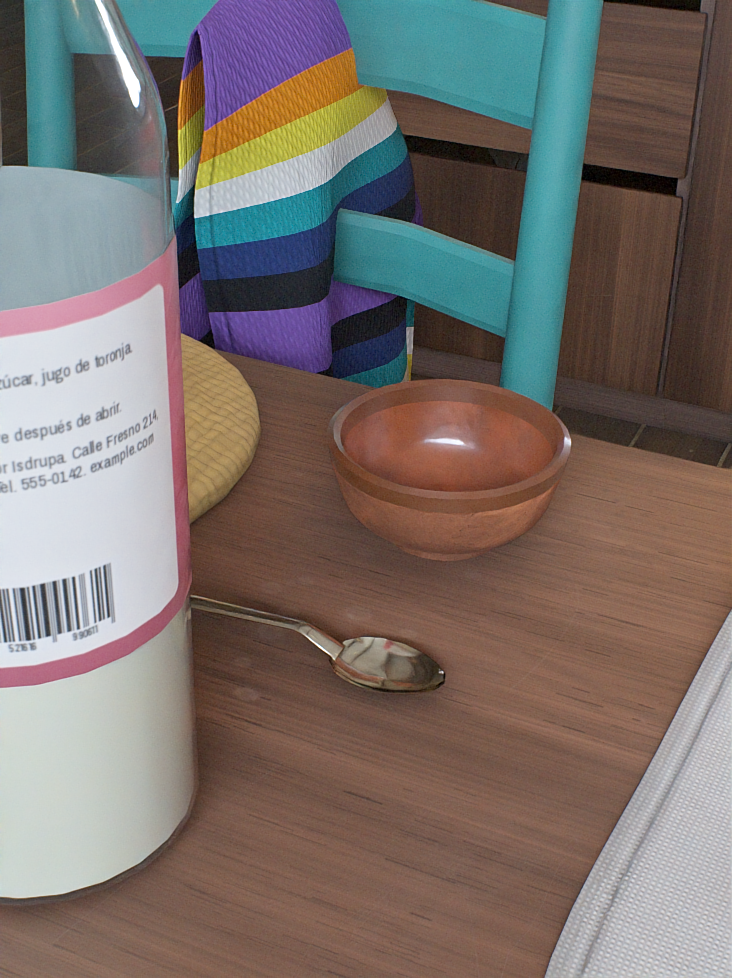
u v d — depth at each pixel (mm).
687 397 2184
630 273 2131
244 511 644
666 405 2272
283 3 861
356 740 518
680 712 531
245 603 586
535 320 889
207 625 573
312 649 561
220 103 825
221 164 860
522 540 628
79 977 428
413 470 650
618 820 487
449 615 581
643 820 484
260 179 880
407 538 590
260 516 640
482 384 649
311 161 894
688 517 646
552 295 883
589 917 449
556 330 896
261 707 532
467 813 488
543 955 438
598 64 2009
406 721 527
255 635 568
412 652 551
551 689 544
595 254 2140
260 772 503
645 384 2203
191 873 463
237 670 550
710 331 2121
